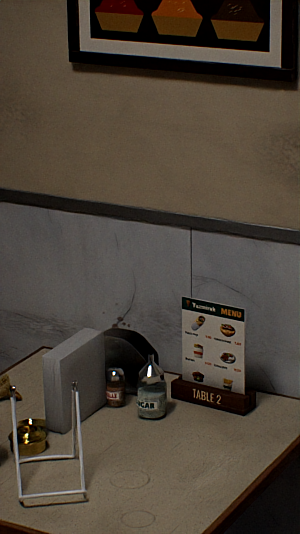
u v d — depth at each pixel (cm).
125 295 301.7
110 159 293.1
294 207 275.1
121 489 249.5
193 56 274.3
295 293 280.8
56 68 293.0
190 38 273.5
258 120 273.3
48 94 295.9
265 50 266.3
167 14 274.4
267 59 266.7
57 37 290.5
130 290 300.6
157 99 283.1
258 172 276.7
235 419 276.6
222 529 238.9
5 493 248.8
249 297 286.4
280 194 275.8
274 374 288.9
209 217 284.8
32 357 308.9
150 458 261.0
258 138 274.5
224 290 288.9
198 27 271.9
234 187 280.4
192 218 286.5
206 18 270.5
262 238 280.8
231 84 273.9
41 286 312.3
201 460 259.9
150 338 301.8
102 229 299.5
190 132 281.7
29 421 268.1
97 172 295.7
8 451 264.7
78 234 303.0
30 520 239.4
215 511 241.3
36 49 294.0
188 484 250.9
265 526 301.6
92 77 289.2
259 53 267.1
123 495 247.4
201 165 282.7
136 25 278.6
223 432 271.1
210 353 281.0
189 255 290.6
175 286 294.6
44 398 270.6
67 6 284.3
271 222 278.6
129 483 251.7
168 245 292.4
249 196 279.4
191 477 253.5
